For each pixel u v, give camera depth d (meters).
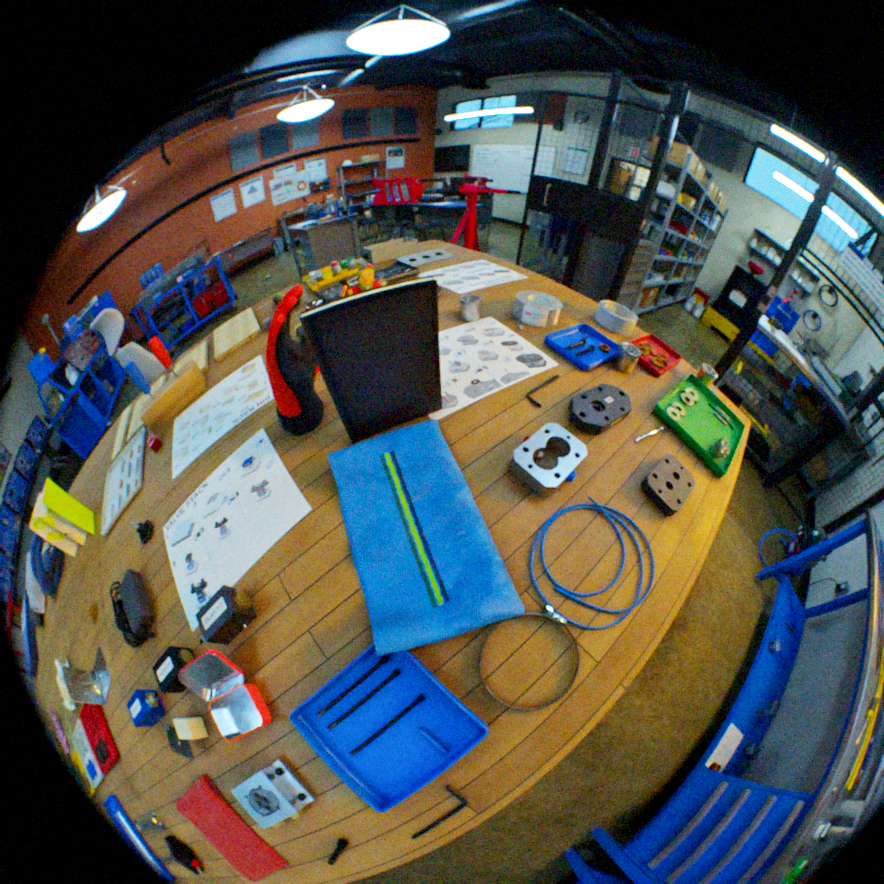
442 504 0.348
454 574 0.311
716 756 0.656
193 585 0.259
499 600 0.286
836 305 1.225
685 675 1.026
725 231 2.002
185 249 1.953
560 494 0.380
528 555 0.338
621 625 0.305
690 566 0.346
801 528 1.203
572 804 0.731
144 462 0.332
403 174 4.034
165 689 0.148
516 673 0.274
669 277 2.231
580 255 1.730
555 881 0.462
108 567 0.212
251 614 0.254
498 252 3.225
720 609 1.187
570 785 0.784
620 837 0.598
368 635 0.278
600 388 0.463
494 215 4.677
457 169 3.941
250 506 0.327
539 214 3.540
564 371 0.504
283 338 0.278
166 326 2.530
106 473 0.297
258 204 2.493
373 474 0.354
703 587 1.244
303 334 0.474
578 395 0.444
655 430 0.450
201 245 2.215
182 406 0.404
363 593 0.299
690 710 0.935
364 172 3.430
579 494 0.383
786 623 0.946
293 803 0.142
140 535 0.257
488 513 0.358
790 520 1.531
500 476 0.384
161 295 1.274
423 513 0.345
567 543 0.349
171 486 0.320
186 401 0.407
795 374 2.521
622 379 0.518
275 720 0.209
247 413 0.405
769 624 0.977
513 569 0.329
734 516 1.477
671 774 0.768
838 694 0.405
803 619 0.959
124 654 0.158
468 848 0.594
